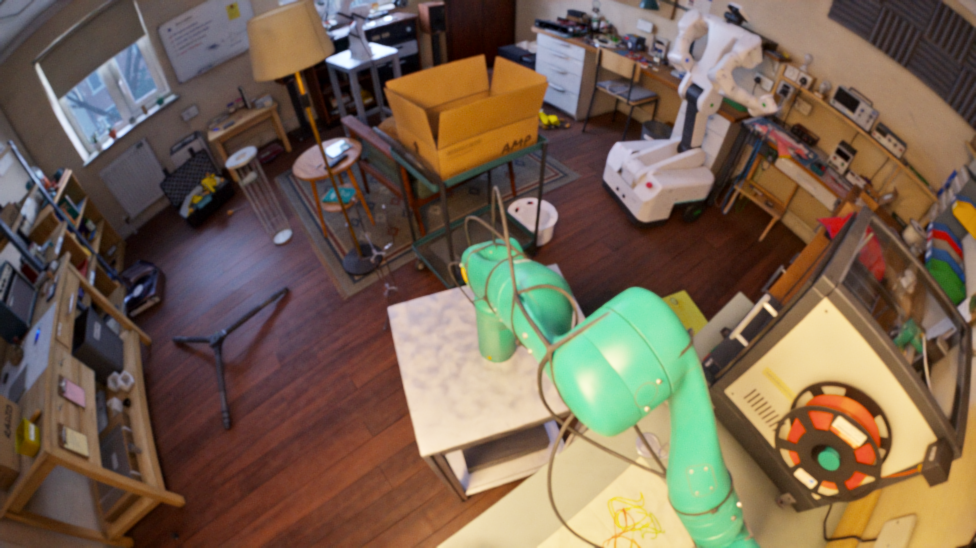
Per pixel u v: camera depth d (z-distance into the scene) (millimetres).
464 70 1298
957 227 797
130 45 1282
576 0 2532
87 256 1633
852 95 1295
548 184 2474
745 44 1181
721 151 2116
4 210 671
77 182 1574
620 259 2171
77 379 995
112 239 2182
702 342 862
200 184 2369
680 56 1561
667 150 2097
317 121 3026
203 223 2372
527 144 1409
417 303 977
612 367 260
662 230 2312
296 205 2390
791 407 547
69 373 948
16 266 982
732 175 2626
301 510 1487
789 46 1538
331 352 1849
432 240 1974
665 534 663
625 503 692
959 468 375
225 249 2216
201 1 1423
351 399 1736
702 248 2258
